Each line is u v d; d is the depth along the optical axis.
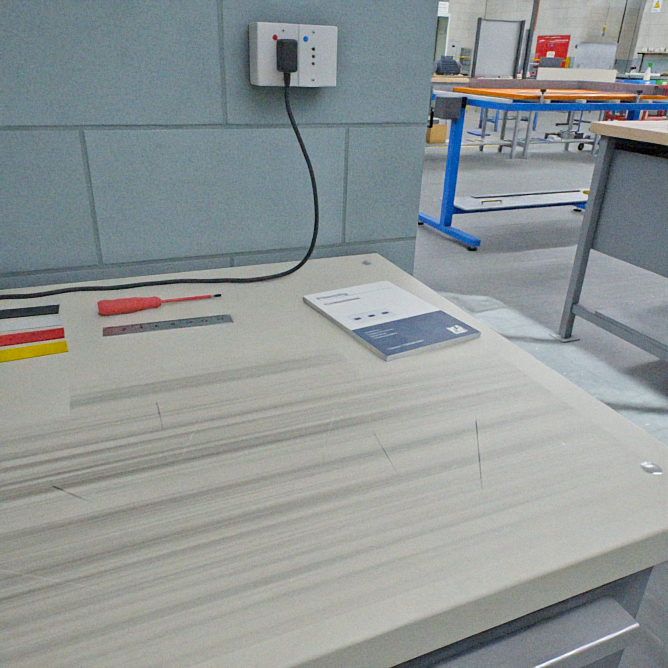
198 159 0.885
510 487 0.495
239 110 0.879
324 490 0.484
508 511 0.469
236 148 0.900
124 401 0.595
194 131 0.867
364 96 0.945
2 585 0.390
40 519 0.444
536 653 0.473
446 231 3.947
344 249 1.044
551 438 0.562
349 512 0.462
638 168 2.177
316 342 0.731
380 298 0.849
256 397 0.610
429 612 0.382
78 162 0.824
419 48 0.949
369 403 0.607
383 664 0.383
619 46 18.193
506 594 0.406
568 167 6.819
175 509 0.458
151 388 0.619
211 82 0.849
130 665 0.342
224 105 0.868
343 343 0.731
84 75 0.785
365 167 0.996
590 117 13.082
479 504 0.475
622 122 2.270
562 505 0.478
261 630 0.366
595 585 0.450
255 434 0.551
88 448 0.524
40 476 0.488
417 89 0.976
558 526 0.456
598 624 0.499
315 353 0.704
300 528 0.444
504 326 2.697
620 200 2.268
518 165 6.836
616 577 0.458
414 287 0.917
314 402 0.605
